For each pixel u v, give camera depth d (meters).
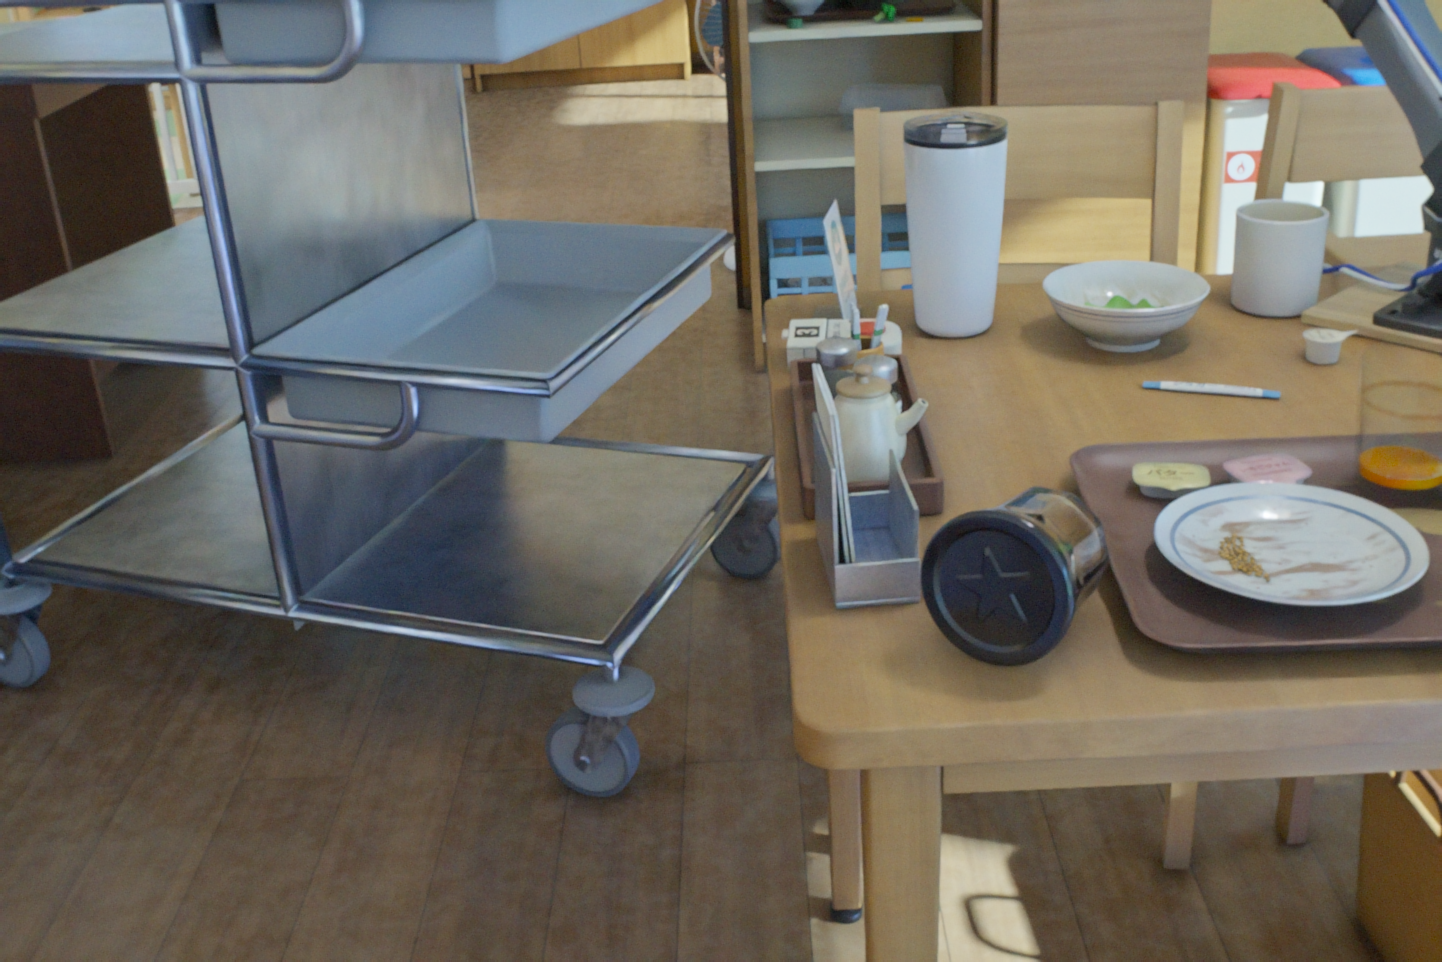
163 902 1.823
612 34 6.470
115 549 2.227
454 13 1.618
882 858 0.904
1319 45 3.457
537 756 2.060
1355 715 0.813
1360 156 1.827
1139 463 1.057
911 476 1.088
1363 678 0.831
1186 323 1.361
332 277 2.041
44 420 3.066
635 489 2.313
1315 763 0.877
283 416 1.968
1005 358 1.307
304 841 1.918
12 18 6.844
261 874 1.863
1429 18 1.311
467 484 2.365
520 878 1.830
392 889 1.824
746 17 3.009
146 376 3.535
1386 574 0.899
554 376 1.758
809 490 1.036
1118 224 3.137
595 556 2.121
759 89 3.493
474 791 1.995
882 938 0.930
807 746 0.833
